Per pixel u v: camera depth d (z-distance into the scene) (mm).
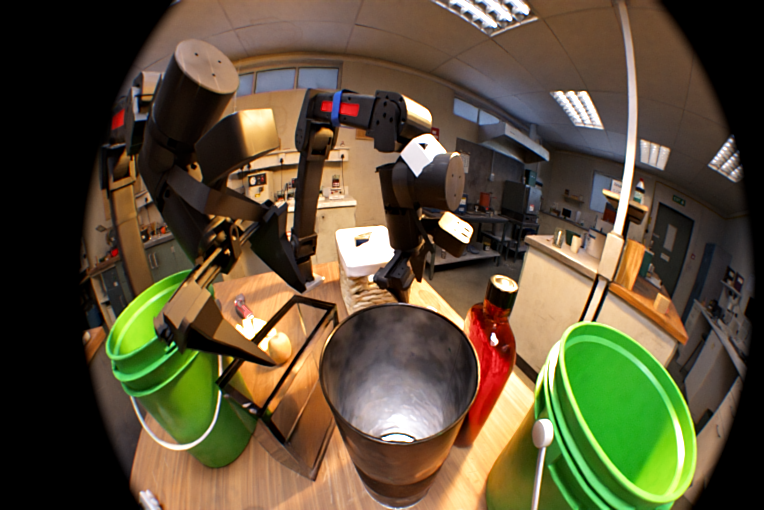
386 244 538
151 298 101
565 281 1040
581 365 164
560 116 2169
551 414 97
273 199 1712
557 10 506
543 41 889
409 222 268
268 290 499
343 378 143
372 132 230
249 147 69
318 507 140
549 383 114
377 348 171
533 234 4166
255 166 1469
